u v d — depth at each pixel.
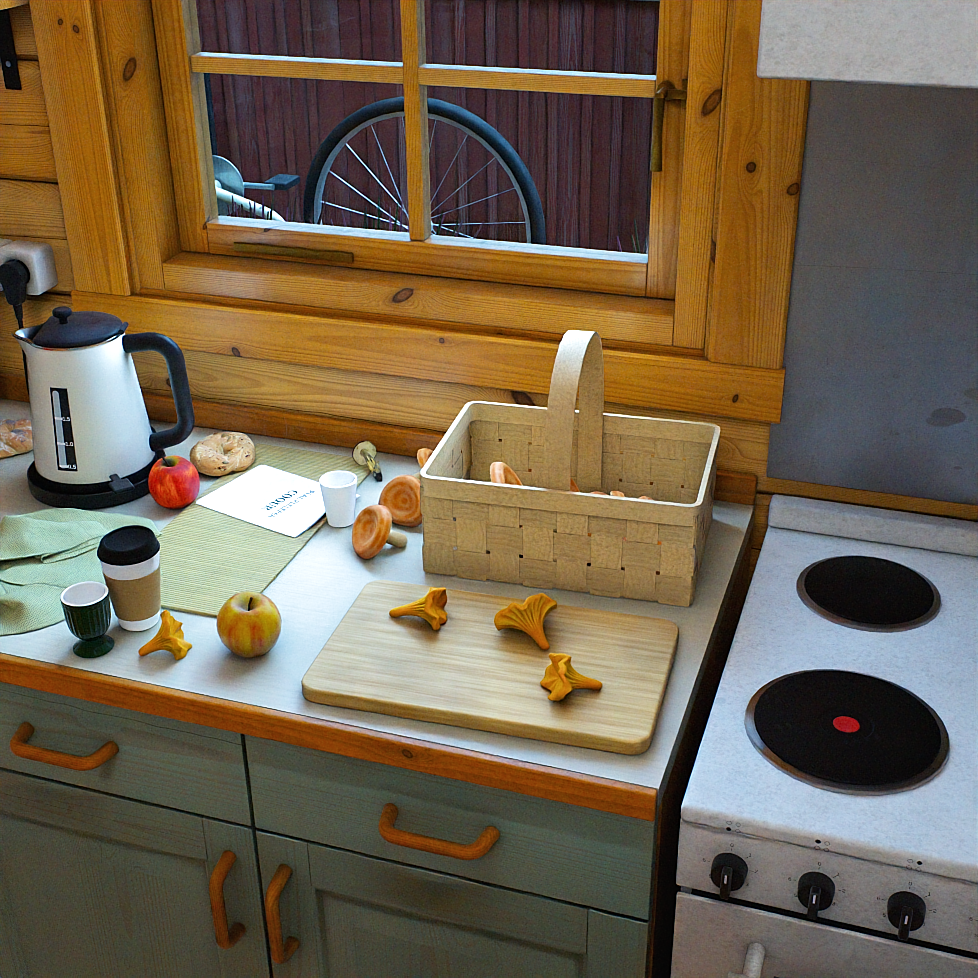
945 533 1.618
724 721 1.345
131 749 1.468
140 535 1.461
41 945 1.689
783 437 1.678
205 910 1.562
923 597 1.529
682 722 1.342
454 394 1.810
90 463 1.721
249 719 1.360
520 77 1.644
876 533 1.647
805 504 1.671
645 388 1.693
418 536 1.666
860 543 1.654
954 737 1.319
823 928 1.241
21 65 1.803
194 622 1.501
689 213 1.595
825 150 1.507
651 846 1.290
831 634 1.479
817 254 1.562
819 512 1.660
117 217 1.838
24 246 1.902
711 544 1.640
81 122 1.787
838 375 1.619
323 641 1.465
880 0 0.987
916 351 1.575
